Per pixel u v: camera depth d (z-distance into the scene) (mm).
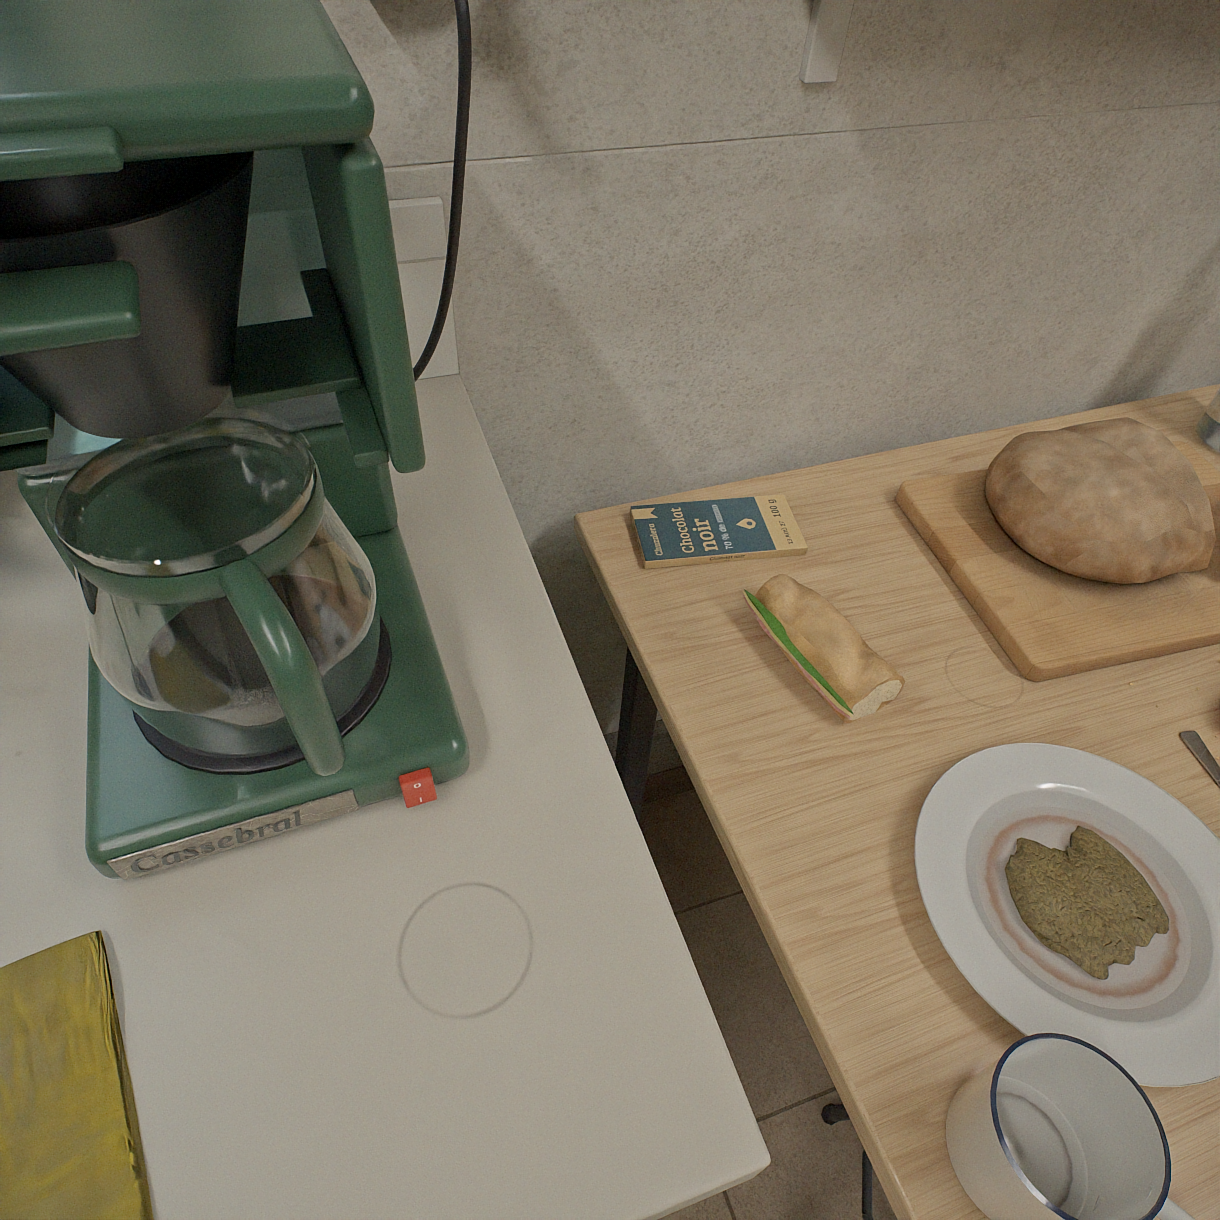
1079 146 755
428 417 657
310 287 369
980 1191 455
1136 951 565
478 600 534
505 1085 355
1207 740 689
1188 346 1023
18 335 207
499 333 698
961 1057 520
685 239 692
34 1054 342
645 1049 367
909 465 909
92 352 256
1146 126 763
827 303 790
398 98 549
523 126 587
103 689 432
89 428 293
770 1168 1104
